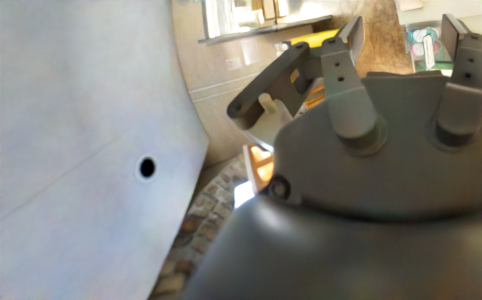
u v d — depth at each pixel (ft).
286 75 0.197
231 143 4.216
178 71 2.781
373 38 7.480
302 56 0.240
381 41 7.196
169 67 2.169
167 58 2.166
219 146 3.469
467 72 0.170
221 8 14.021
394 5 6.477
